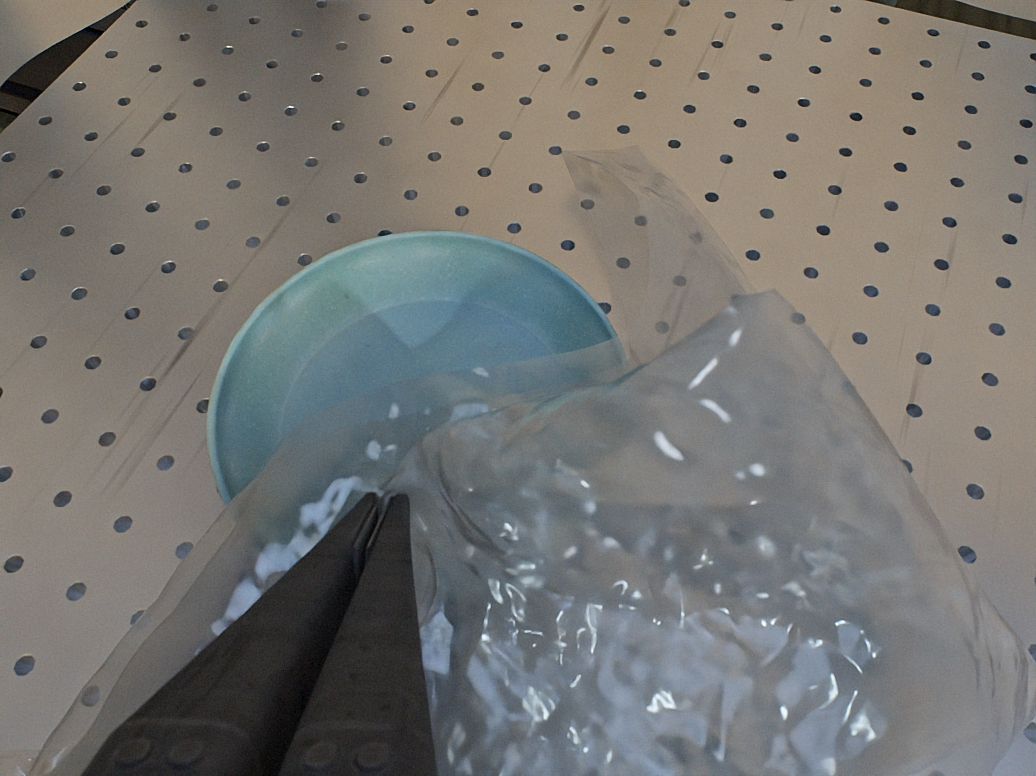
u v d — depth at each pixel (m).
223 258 0.328
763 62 0.391
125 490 0.278
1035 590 0.265
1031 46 0.398
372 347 0.303
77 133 0.361
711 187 0.351
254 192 0.346
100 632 0.254
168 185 0.347
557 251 0.332
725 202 0.346
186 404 0.295
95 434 0.288
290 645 0.132
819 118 0.372
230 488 0.255
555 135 0.365
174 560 0.266
